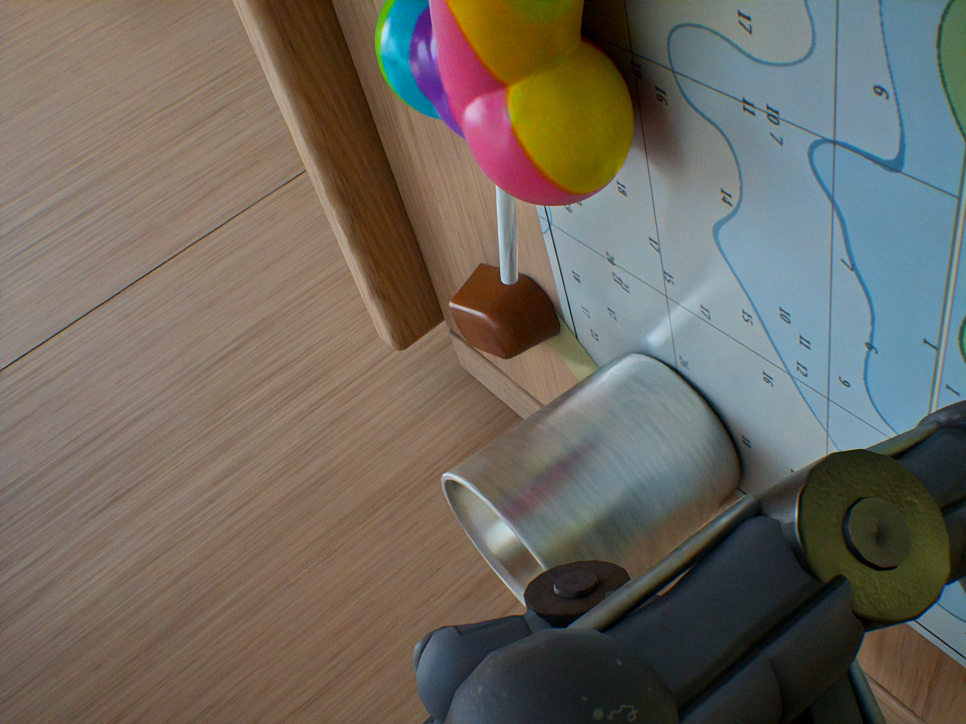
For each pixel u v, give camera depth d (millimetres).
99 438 394
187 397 399
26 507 380
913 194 144
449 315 350
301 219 452
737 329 204
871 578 80
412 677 308
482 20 156
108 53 577
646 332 237
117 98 545
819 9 136
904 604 80
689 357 228
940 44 125
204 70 545
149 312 434
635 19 169
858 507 82
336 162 295
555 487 219
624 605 80
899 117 137
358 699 307
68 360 425
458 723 72
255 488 364
